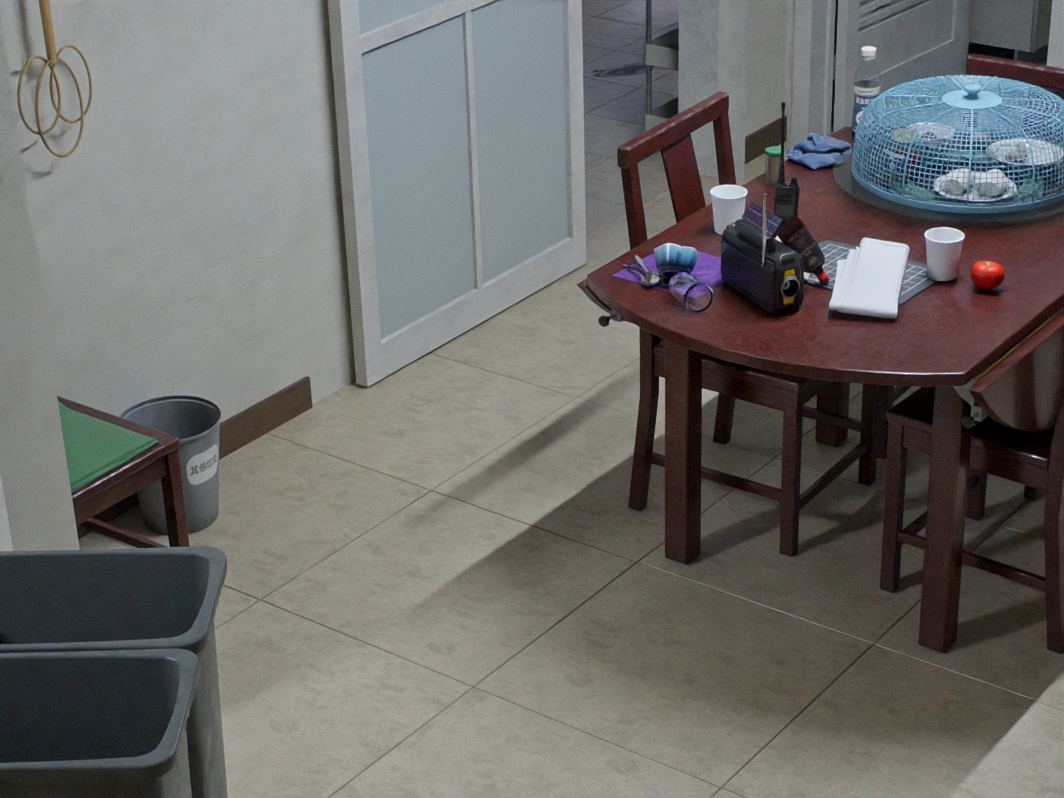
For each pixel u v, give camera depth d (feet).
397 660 14.793
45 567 10.643
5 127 11.861
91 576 10.664
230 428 17.518
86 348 16.012
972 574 15.590
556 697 14.339
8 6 14.579
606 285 14.331
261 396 17.791
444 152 18.698
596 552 16.020
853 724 13.970
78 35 15.154
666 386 15.220
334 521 16.548
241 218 17.028
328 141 17.644
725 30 22.317
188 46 16.060
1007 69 16.728
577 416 18.025
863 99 16.547
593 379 18.650
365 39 17.381
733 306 13.968
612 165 23.384
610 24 28.100
